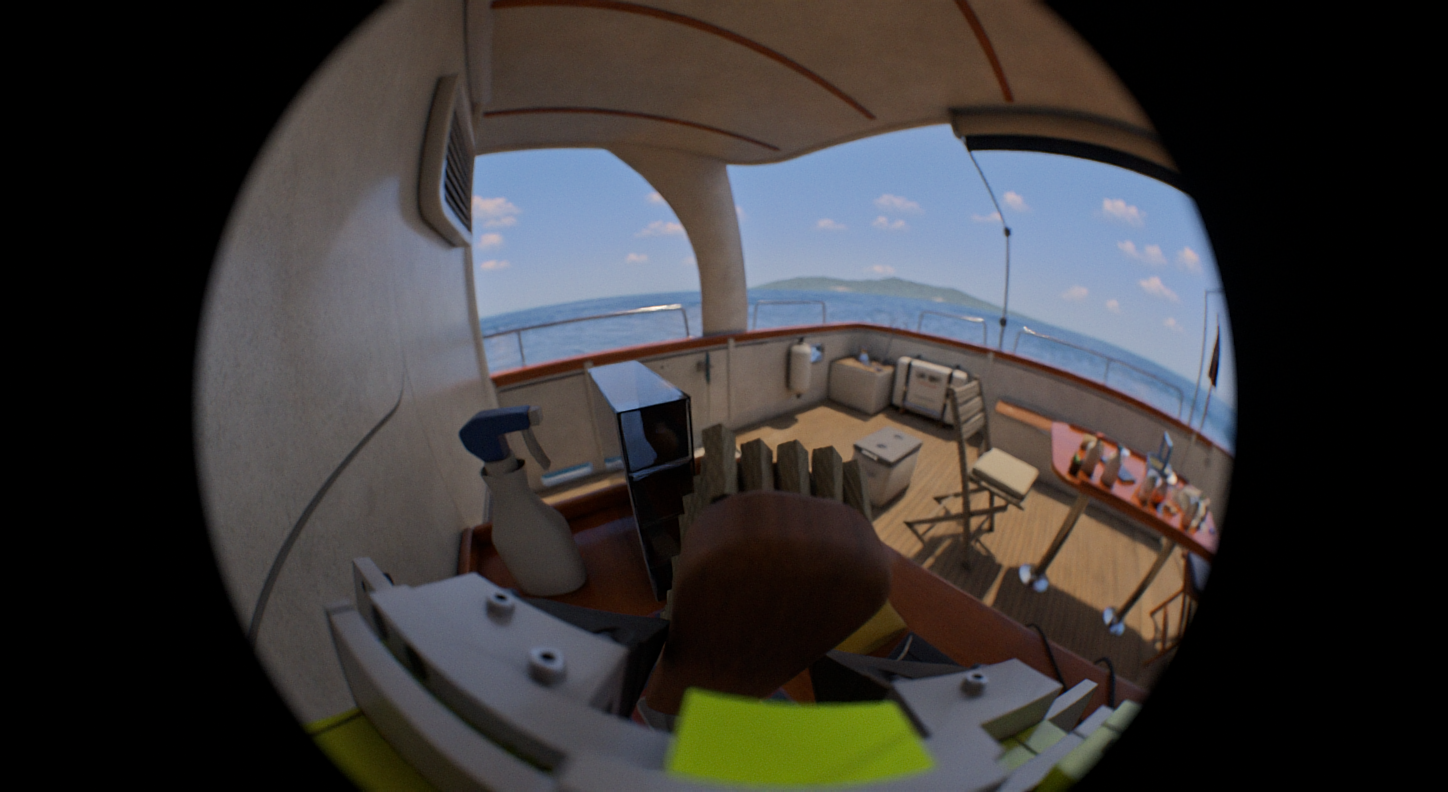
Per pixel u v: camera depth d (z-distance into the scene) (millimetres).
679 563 64
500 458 258
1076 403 1467
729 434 90
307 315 80
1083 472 586
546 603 63
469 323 729
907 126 829
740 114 985
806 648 64
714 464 79
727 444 86
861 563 52
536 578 298
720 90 792
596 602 316
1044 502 1342
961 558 1183
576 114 832
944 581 297
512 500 275
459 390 550
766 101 864
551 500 1849
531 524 284
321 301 97
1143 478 378
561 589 316
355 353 158
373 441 183
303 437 77
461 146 386
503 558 284
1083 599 578
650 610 312
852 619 57
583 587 336
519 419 253
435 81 170
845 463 94
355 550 110
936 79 454
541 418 270
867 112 817
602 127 993
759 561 51
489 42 260
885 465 1587
